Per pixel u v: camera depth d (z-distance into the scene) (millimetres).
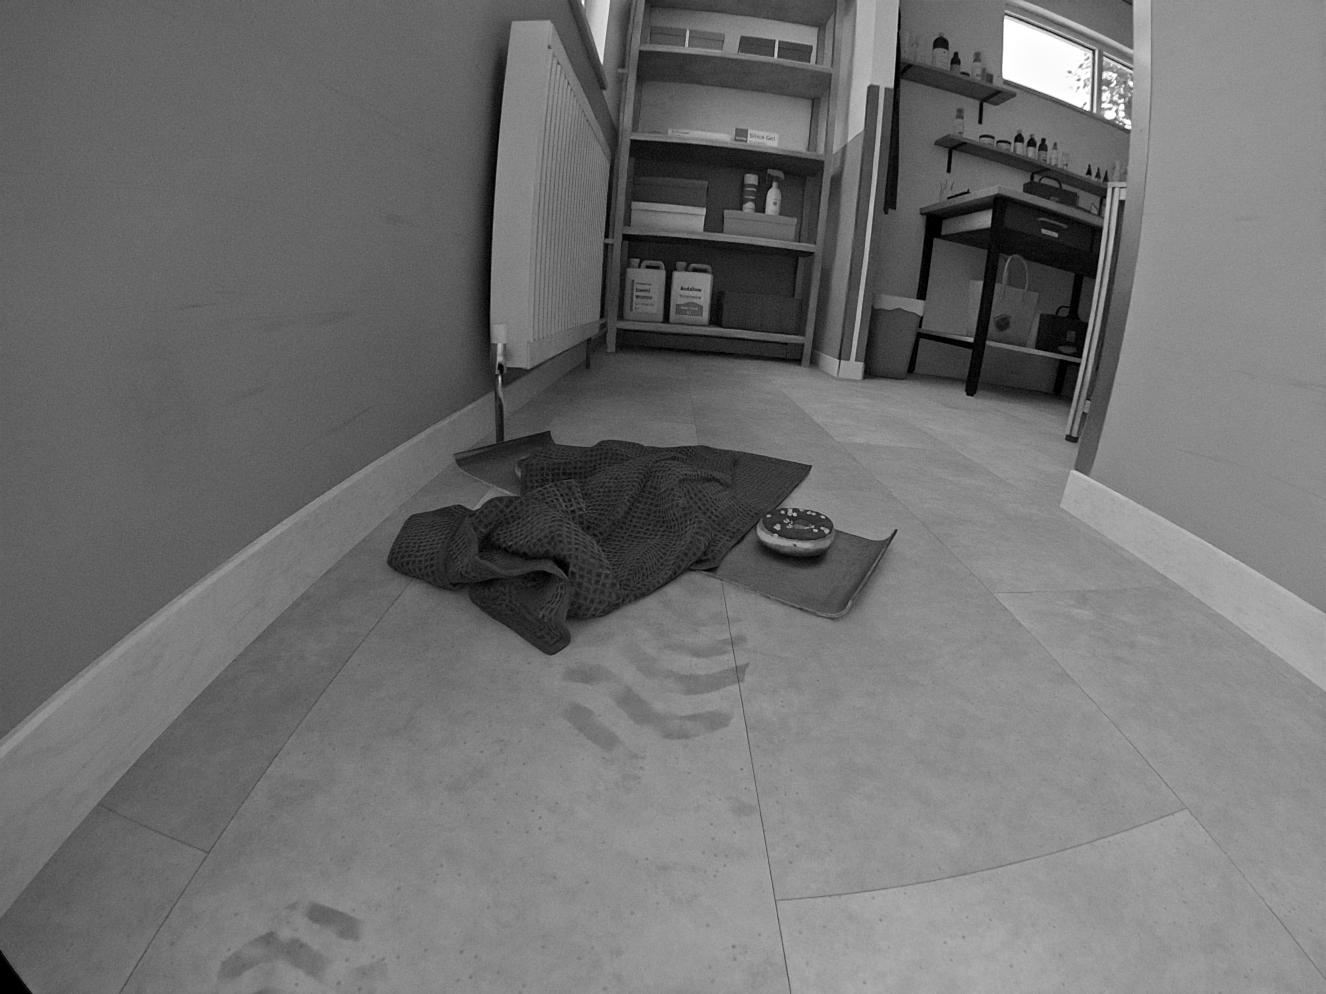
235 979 118
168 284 232
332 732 267
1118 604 497
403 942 162
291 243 350
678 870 224
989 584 536
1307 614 353
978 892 207
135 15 142
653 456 652
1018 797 266
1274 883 164
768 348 2658
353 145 403
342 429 470
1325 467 352
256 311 323
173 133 203
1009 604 496
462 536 456
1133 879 196
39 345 148
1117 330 684
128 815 163
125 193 182
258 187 295
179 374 253
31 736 129
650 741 309
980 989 157
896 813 262
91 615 185
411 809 232
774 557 558
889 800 271
